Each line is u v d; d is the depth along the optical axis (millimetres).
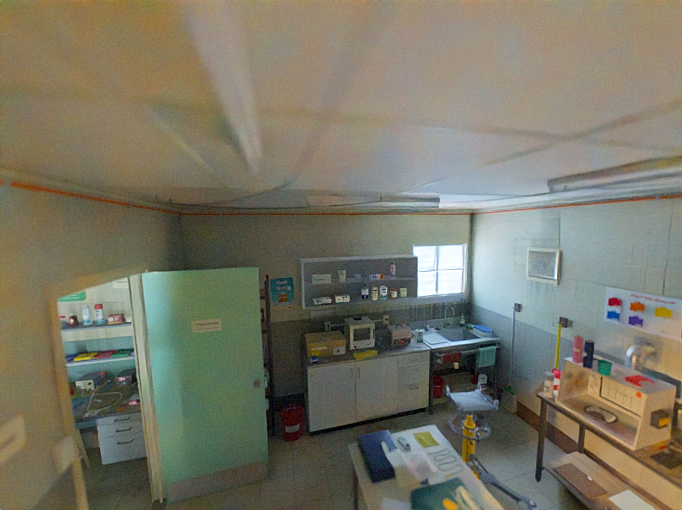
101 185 1501
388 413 3141
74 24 347
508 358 3331
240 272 2221
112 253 1671
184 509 2188
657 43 400
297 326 3354
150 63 433
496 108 621
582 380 2247
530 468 2515
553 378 2238
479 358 3282
